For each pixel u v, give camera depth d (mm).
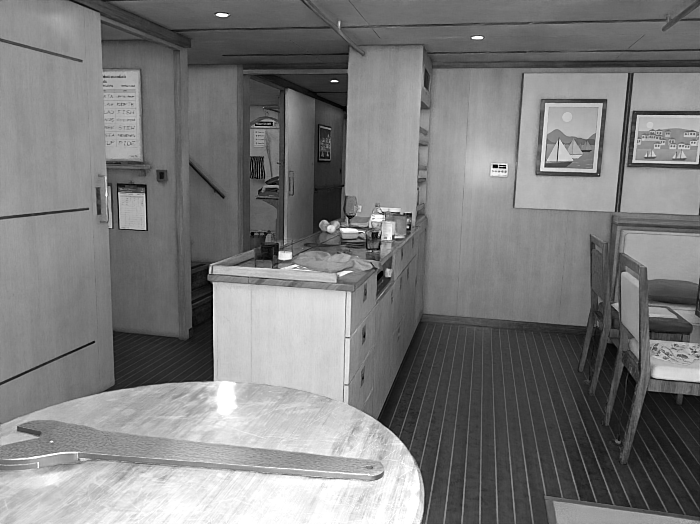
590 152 4407
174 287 4232
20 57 2533
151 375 3529
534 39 3662
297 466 620
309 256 2431
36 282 2706
